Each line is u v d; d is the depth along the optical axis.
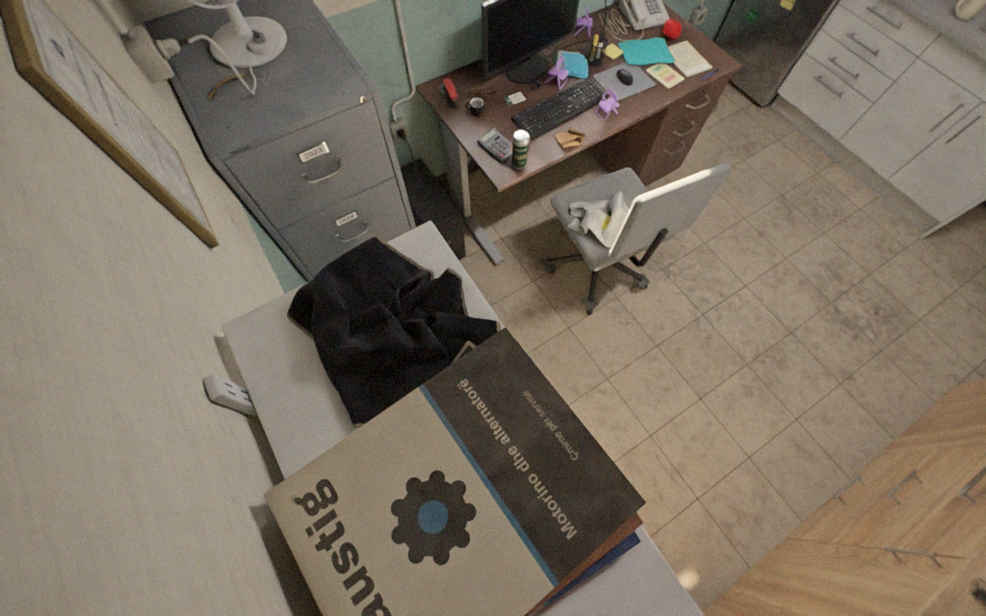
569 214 2.054
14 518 0.199
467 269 2.487
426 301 0.529
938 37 2.125
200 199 0.845
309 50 1.276
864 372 2.276
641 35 2.203
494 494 0.395
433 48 1.930
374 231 1.694
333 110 1.191
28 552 0.197
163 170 0.654
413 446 0.411
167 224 0.597
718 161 2.849
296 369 0.507
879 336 2.361
